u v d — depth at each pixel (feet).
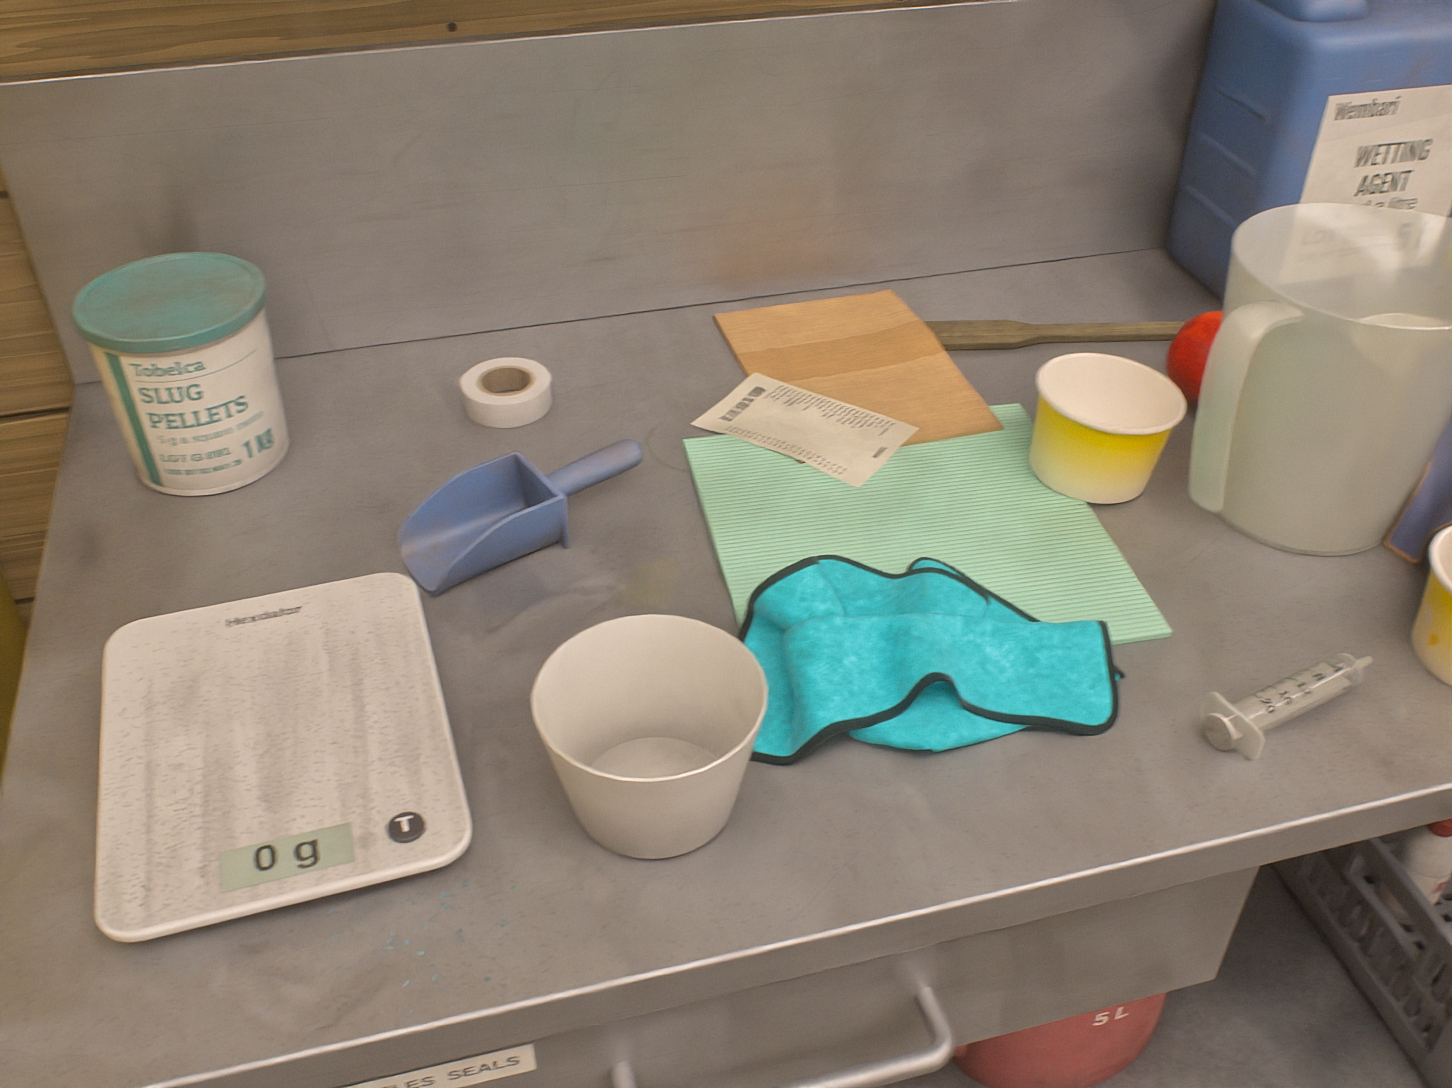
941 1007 2.272
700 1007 2.148
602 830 2.116
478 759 2.318
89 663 2.487
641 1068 2.211
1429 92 3.208
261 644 2.446
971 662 2.428
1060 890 2.151
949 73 3.340
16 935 2.031
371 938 2.037
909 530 2.798
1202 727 2.394
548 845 2.177
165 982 1.973
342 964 2.001
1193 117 3.549
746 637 2.529
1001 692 2.405
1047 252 3.743
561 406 3.170
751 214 3.429
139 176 2.968
